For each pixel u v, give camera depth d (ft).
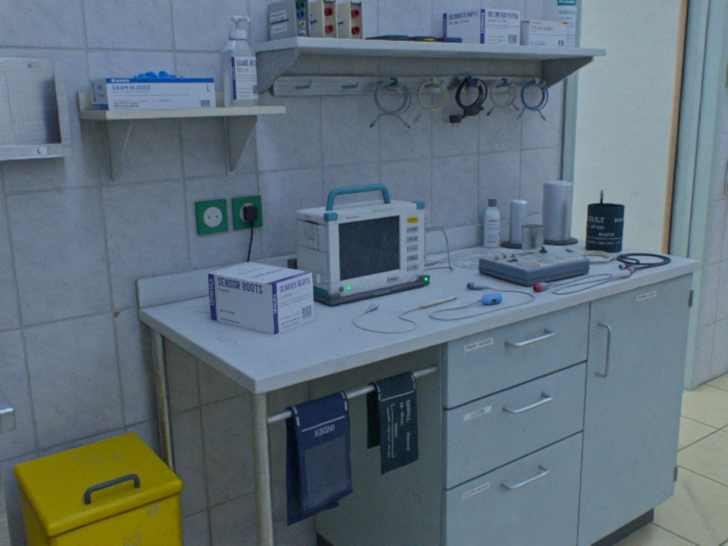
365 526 6.501
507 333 5.605
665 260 6.943
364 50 5.905
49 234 5.306
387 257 6.005
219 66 5.857
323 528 7.141
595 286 6.145
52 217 5.298
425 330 5.075
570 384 6.211
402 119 6.863
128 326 5.782
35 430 5.496
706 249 10.849
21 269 5.233
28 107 5.067
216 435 6.436
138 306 5.770
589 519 6.759
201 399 6.286
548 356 5.962
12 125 4.813
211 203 5.990
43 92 5.108
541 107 8.212
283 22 5.784
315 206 6.637
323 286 5.772
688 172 10.758
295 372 4.412
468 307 5.608
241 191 6.167
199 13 5.684
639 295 6.605
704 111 10.467
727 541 7.521
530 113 8.122
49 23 5.063
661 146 10.901
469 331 5.266
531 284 6.169
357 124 6.756
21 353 5.334
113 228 5.576
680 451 9.419
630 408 6.848
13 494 5.477
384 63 6.819
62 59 5.154
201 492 6.445
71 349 5.546
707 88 10.381
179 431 6.212
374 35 6.696
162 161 5.713
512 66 7.826
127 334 5.788
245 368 4.423
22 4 4.944
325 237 5.640
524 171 8.228
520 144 8.120
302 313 5.253
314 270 5.846
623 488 7.023
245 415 6.580
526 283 6.137
